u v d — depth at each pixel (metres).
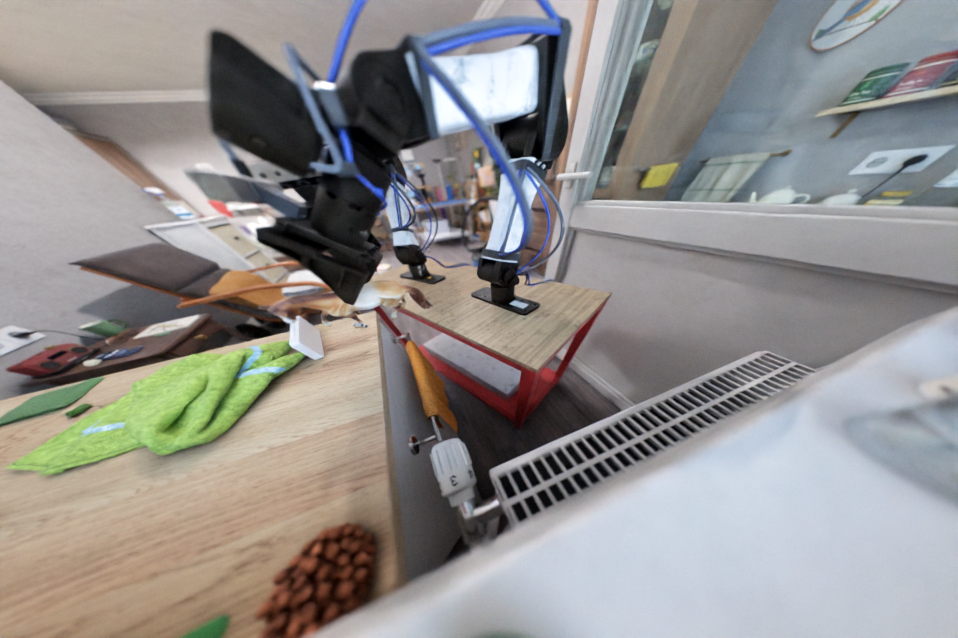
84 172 1.240
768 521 0.101
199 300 1.091
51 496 0.254
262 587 0.175
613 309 0.717
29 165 1.042
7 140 1.013
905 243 0.251
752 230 0.350
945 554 0.088
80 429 0.321
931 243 0.239
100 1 1.451
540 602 0.089
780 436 0.130
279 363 0.370
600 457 0.235
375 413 0.303
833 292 0.323
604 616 0.084
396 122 0.170
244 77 0.128
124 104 2.558
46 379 0.750
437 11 1.882
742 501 0.108
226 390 0.318
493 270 0.411
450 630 0.085
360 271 0.235
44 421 0.357
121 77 2.223
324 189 0.193
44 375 0.750
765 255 0.350
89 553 0.205
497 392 0.858
